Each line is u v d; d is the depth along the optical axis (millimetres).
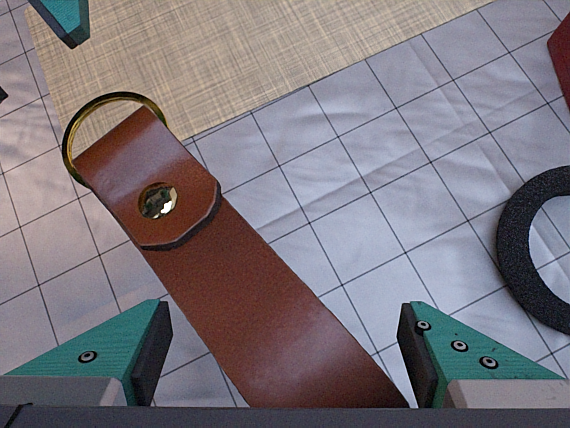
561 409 58
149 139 115
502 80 384
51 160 403
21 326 366
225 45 416
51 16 85
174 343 351
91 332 95
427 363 90
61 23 85
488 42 395
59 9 85
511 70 386
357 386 89
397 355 334
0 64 436
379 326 341
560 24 365
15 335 364
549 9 398
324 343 90
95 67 422
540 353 326
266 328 93
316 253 360
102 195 112
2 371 358
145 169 114
